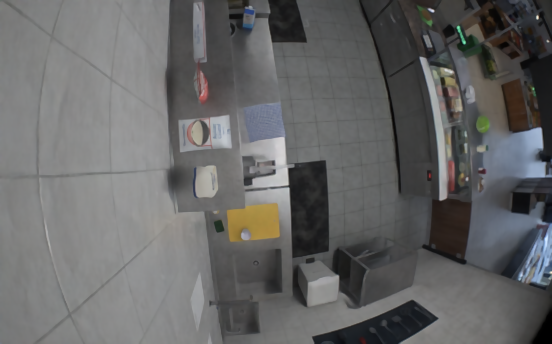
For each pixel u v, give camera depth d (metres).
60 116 0.259
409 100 2.195
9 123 0.160
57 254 0.214
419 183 2.121
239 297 1.651
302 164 1.309
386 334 1.184
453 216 1.951
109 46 0.401
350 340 1.292
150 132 0.658
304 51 2.723
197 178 0.705
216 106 0.903
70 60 0.274
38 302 0.147
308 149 2.635
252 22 1.679
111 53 0.412
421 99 1.969
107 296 0.301
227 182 0.883
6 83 0.150
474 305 0.817
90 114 0.343
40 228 0.195
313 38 2.737
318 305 1.994
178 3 0.939
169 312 0.573
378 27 2.487
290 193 2.595
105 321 0.266
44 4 0.185
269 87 1.766
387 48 2.423
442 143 1.738
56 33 0.228
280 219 1.697
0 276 0.107
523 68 2.715
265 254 1.910
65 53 0.259
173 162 0.885
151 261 0.537
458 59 1.408
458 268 1.549
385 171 2.616
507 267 2.272
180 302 0.703
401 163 2.481
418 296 1.499
